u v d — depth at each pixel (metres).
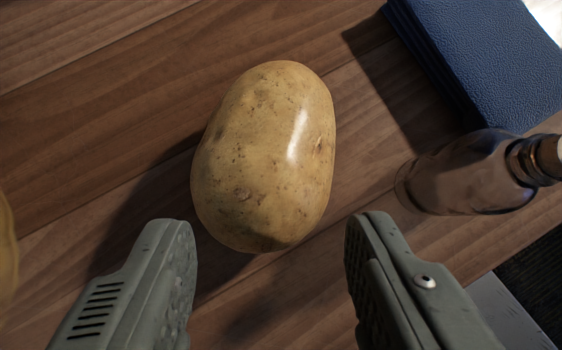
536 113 0.182
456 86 0.189
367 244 0.075
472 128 0.193
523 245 0.195
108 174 0.189
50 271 0.179
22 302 0.176
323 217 0.192
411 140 0.202
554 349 0.273
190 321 0.179
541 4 0.222
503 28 0.185
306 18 0.211
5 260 0.179
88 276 0.180
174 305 0.073
